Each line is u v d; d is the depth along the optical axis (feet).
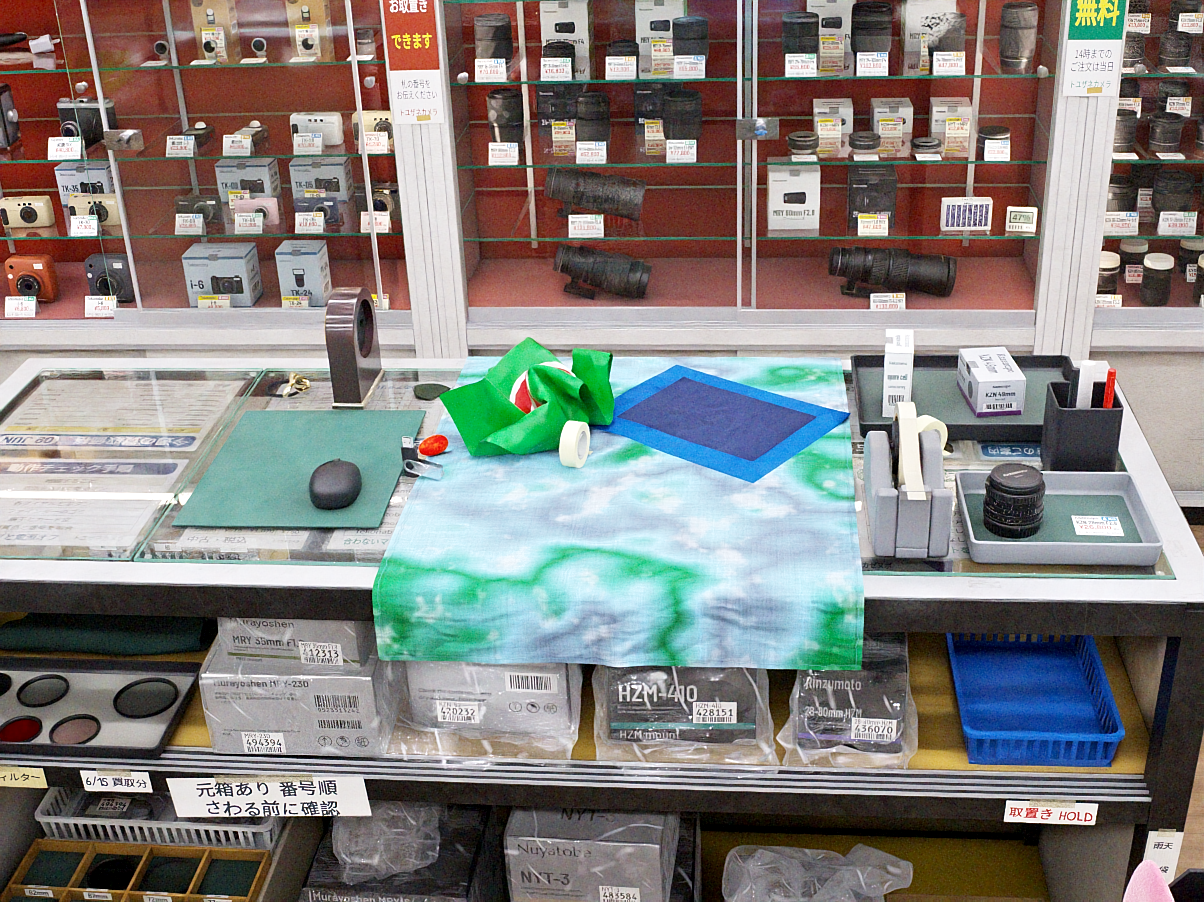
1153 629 4.986
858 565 5.185
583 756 5.683
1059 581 5.070
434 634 5.245
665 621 5.124
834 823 7.955
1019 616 5.013
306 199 10.966
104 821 6.871
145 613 5.366
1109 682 5.947
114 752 5.742
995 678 5.984
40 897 6.665
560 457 5.834
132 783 5.752
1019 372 6.104
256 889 6.626
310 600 5.266
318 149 10.584
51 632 6.416
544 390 5.923
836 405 6.307
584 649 5.208
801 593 5.064
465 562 5.310
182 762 5.745
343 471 5.708
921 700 5.900
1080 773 5.479
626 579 5.166
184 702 5.986
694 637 5.140
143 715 5.965
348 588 5.230
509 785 5.580
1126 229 10.285
